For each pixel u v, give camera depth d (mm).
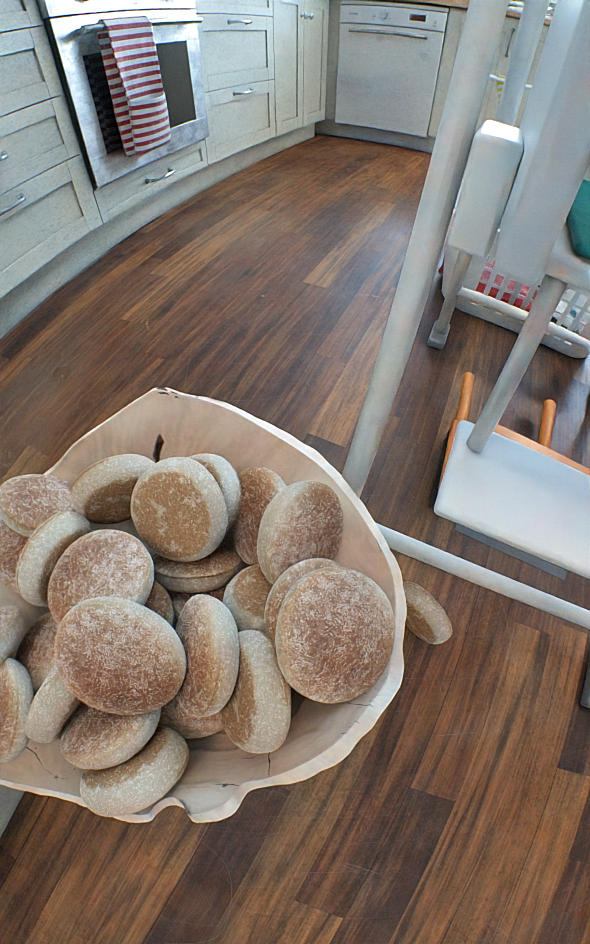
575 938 274
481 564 590
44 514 347
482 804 401
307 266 1021
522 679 492
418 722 471
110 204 984
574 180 135
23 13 428
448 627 457
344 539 392
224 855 373
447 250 829
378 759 446
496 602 557
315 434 717
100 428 410
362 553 378
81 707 288
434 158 242
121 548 307
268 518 324
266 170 1521
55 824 372
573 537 296
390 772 436
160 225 1205
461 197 235
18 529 330
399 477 672
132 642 242
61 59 550
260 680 252
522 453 341
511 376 277
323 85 1621
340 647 258
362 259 1049
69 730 258
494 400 299
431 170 249
